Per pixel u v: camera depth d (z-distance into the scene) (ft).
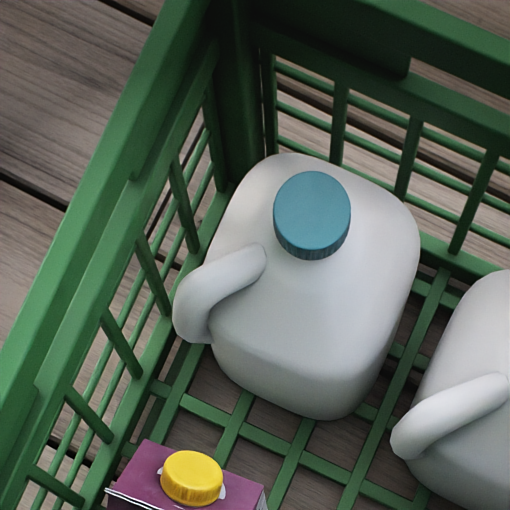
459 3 2.607
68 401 1.952
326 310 1.931
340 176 2.003
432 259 2.440
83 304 1.787
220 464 2.412
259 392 2.364
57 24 2.624
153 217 2.557
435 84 1.821
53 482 2.055
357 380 2.091
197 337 2.108
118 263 1.827
